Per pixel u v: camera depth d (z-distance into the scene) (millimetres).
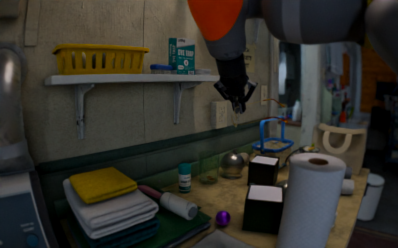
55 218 555
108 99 653
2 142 370
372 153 3606
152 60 744
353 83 3956
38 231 363
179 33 808
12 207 341
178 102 819
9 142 382
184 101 864
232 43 500
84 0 552
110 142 672
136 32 688
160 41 756
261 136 924
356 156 822
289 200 422
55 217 555
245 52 1104
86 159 614
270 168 771
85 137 612
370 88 3684
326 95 2088
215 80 734
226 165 886
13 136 388
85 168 620
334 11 312
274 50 1277
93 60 510
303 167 394
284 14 353
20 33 446
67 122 572
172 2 767
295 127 2414
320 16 317
